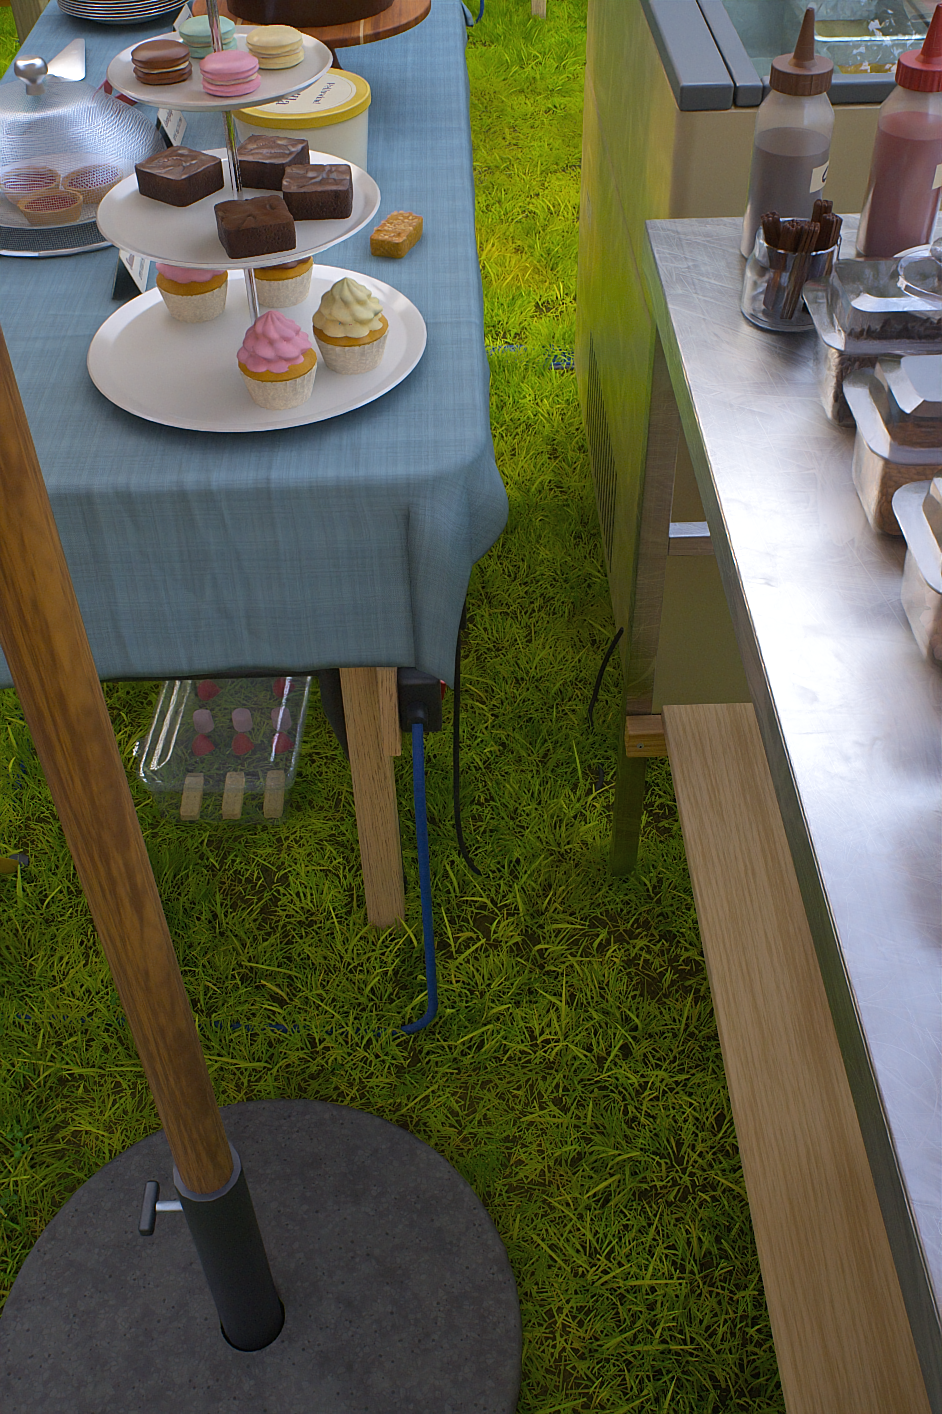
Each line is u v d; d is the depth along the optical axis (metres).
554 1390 1.297
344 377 1.183
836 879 0.653
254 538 1.125
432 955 1.470
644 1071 1.543
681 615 1.705
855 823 0.678
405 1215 1.363
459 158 1.549
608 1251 1.394
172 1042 0.925
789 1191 1.101
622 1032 1.556
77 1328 1.289
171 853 1.789
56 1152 1.485
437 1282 1.314
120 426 1.156
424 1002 1.605
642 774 1.596
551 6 4.186
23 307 1.312
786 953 1.269
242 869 1.755
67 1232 1.364
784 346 1.017
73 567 1.139
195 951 1.634
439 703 1.323
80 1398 1.243
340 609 1.167
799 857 0.696
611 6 1.767
